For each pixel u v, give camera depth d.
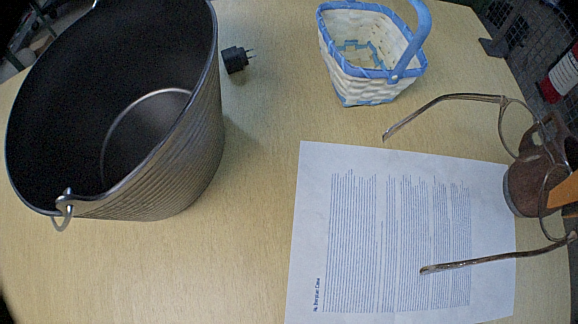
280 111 0.479
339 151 0.456
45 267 0.371
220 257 0.399
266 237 0.410
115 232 0.404
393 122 0.477
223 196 0.429
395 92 0.437
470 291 0.379
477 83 0.519
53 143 0.316
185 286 0.382
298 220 0.419
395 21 0.432
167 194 0.301
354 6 0.438
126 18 0.337
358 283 0.389
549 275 0.377
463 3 1.208
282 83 0.499
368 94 0.430
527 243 0.402
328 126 0.471
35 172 0.254
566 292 0.359
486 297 0.373
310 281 0.390
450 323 0.362
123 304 0.365
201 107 0.253
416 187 0.438
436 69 0.525
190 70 0.435
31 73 0.255
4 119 0.490
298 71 0.509
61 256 0.382
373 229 0.415
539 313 0.352
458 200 0.431
